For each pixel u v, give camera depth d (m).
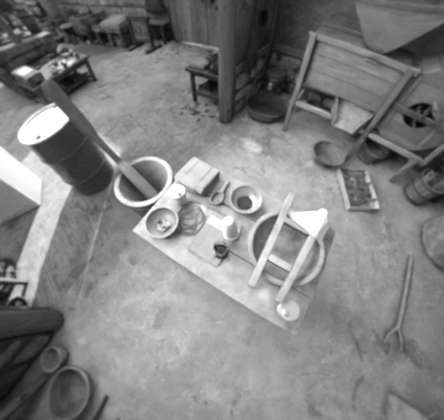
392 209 1.660
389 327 1.197
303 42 1.883
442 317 1.198
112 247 1.508
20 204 1.554
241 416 0.985
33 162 1.969
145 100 2.425
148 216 0.914
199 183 0.989
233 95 1.962
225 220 0.844
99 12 3.362
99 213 1.652
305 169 1.869
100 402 0.996
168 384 1.074
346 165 1.900
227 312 1.296
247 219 0.973
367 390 1.018
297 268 0.727
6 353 0.859
